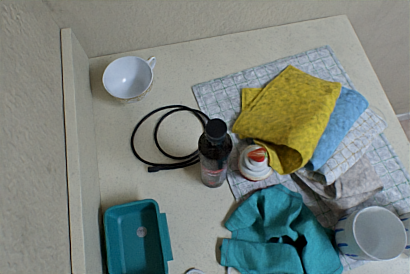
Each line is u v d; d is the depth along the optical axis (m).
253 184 0.588
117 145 0.624
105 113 0.651
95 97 0.666
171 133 0.633
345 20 0.739
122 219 0.566
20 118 0.391
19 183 0.359
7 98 0.370
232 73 0.686
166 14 0.634
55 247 0.415
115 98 0.609
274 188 0.579
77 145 0.516
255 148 0.559
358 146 0.566
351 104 0.603
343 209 0.550
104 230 0.563
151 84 0.614
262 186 0.587
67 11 0.577
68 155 0.509
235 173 0.597
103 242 0.547
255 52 0.706
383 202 0.574
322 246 0.518
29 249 0.353
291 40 0.718
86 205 0.499
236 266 0.527
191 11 0.641
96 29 0.632
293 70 0.676
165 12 0.629
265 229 0.528
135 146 0.623
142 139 0.629
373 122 0.615
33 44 0.474
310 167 0.549
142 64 0.644
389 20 0.813
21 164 0.372
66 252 0.445
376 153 0.610
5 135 0.350
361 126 0.603
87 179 0.529
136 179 0.598
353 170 0.563
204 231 0.561
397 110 1.505
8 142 0.353
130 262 0.538
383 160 0.604
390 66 1.058
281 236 0.522
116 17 0.615
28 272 0.342
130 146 0.623
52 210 0.427
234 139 0.623
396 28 0.854
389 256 0.471
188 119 0.645
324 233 0.527
